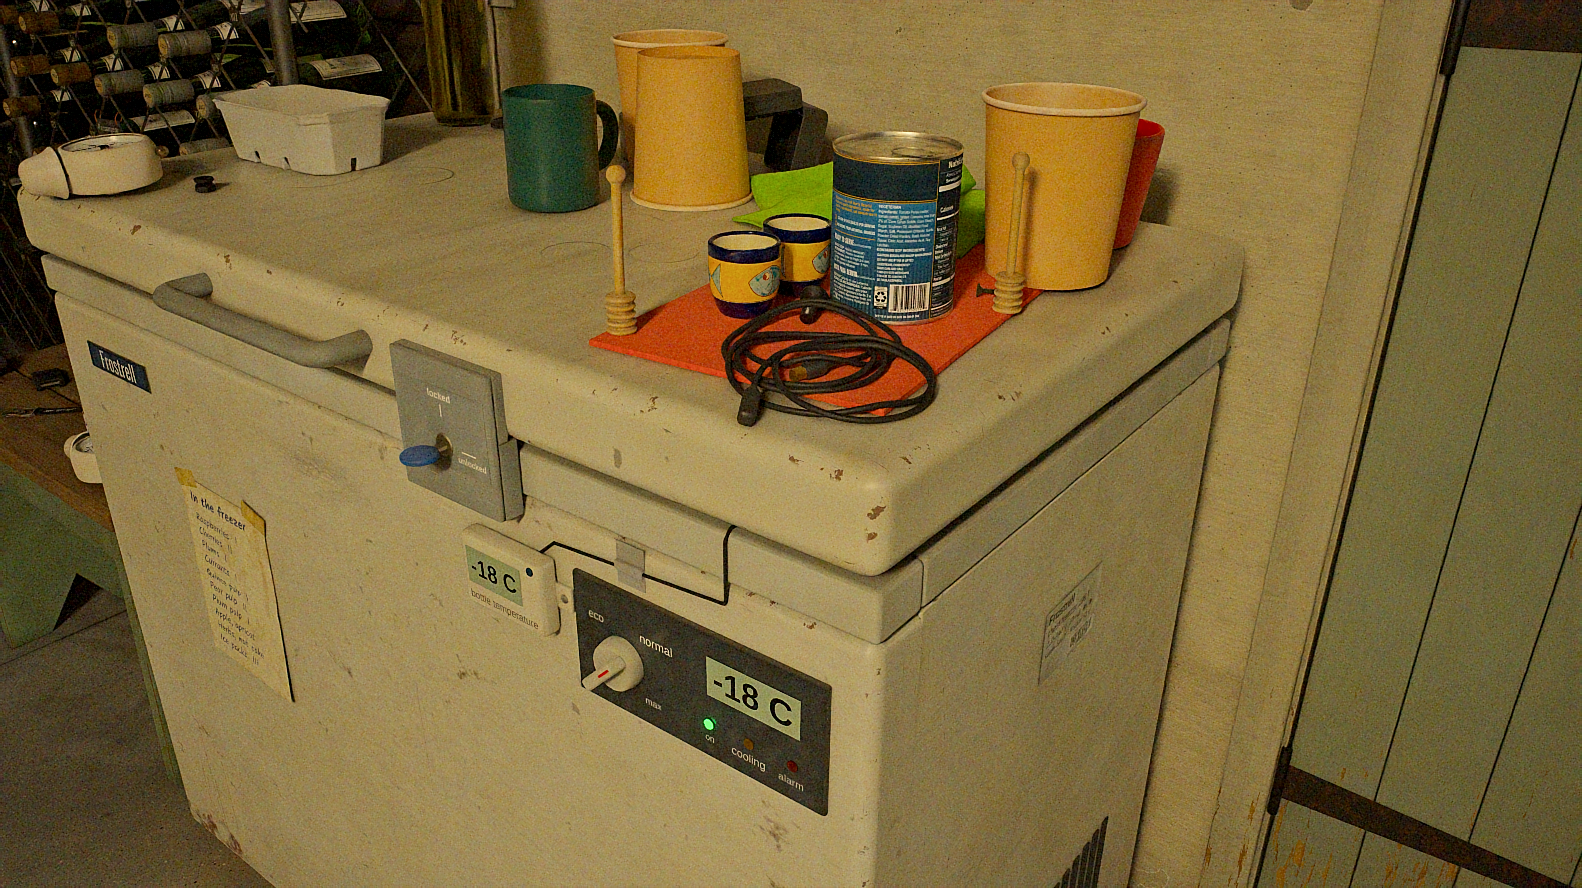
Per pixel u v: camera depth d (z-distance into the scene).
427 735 1.047
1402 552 1.152
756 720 0.754
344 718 1.141
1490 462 1.076
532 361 0.770
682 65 1.051
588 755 0.897
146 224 1.049
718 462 0.686
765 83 1.189
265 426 1.036
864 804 0.729
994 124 0.859
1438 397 1.084
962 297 0.867
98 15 1.771
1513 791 1.164
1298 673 1.259
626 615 0.800
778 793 0.773
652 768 0.851
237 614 1.211
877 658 0.683
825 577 0.680
